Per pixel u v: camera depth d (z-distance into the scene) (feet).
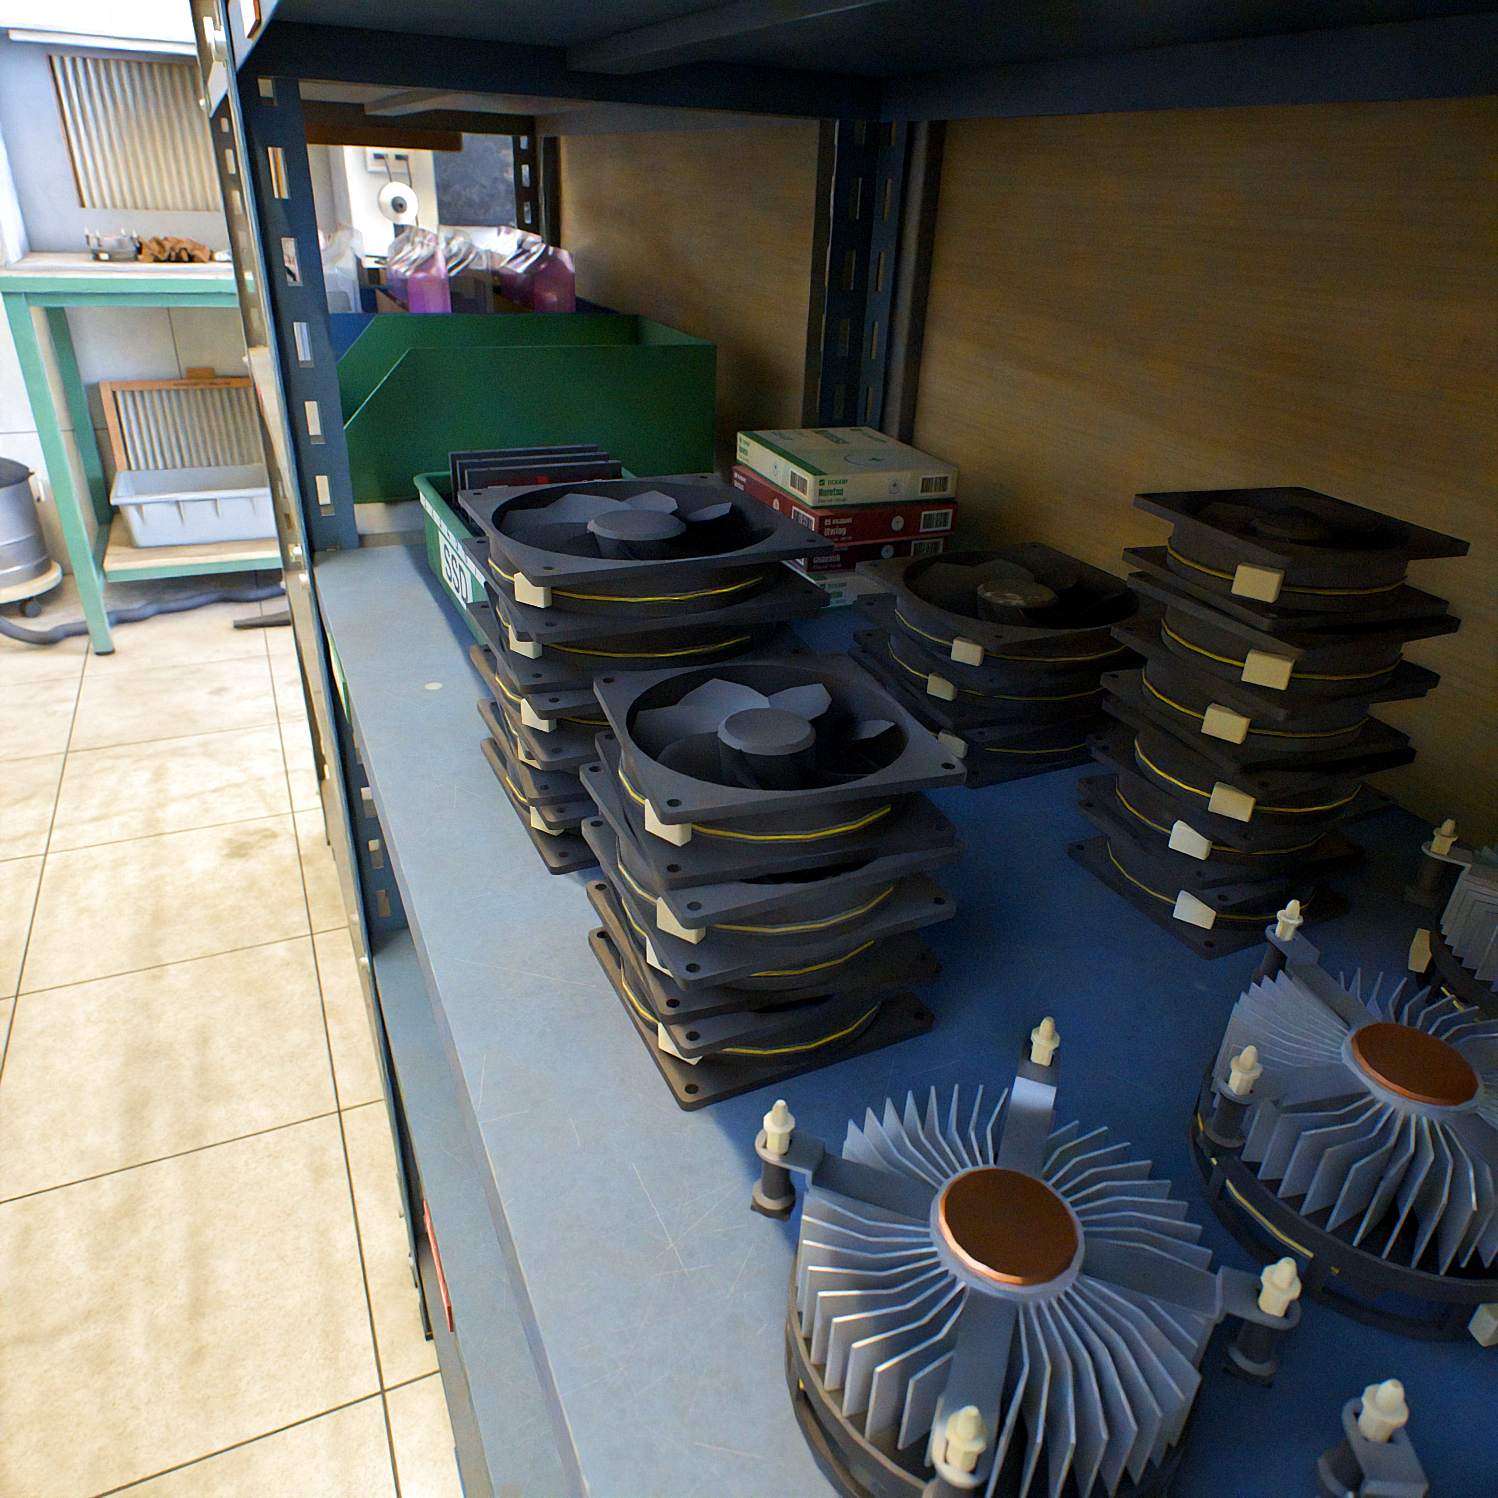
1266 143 1.799
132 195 8.638
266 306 2.242
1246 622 1.190
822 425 2.954
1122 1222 0.802
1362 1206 0.898
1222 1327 0.892
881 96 2.622
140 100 8.376
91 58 8.145
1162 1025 1.215
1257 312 1.865
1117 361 2.176
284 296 2.300
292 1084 4.739
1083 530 2.344
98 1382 3.559
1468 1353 0.881
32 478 9.813
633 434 3.133
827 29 1.513
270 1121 4.553
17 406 9.532
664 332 3.468
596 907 1.235
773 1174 0.822
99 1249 3.989
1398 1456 0.634
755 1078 1.098
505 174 9.930
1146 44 1.834
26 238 8.339
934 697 1.741
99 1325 3.732
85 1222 4.087
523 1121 1.052
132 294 7.698
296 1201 4.209
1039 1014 1.222
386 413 2.845
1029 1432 0.720
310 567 2.451
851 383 2.935
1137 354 2.126
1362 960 1.336
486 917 1.336
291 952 5.526
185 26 8.874
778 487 2.388
